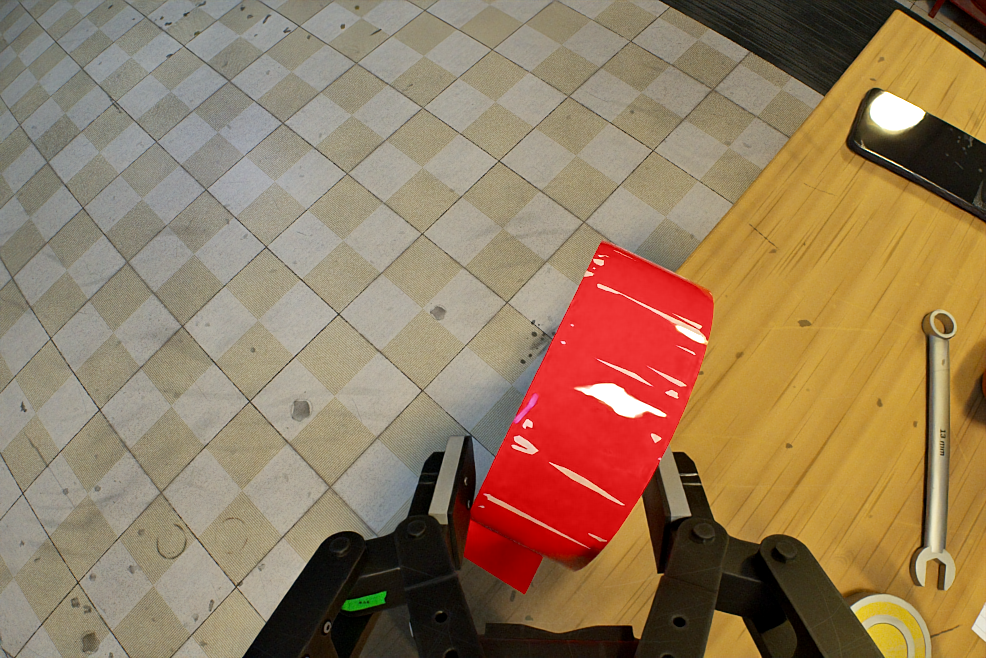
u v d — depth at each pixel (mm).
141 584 1171
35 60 1791
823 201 374
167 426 1290
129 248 1465
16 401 1334
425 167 1491
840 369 335
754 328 346
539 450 144
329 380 1306
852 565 297
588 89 1552
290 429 1272
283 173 1513
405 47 1646
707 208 1405
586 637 108
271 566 1174
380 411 1275
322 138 1545
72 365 1358
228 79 1652
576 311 147
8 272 1472
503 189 1454
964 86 406
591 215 1415
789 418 327
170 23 1773
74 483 1254
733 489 315
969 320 340
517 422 144
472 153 1498
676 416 140
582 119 1517
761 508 311
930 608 286
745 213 374
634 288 155
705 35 1606
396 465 1232
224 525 1207
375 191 1474
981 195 361
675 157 1461
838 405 327
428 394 1282
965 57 417
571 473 144
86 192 1545
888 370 333
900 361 334
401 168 1494
